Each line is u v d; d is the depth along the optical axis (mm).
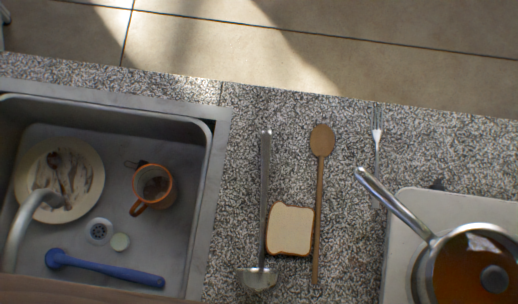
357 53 2221
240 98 1221
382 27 2247
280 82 2194
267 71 2205
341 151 1191
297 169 1183
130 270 1268
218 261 1138
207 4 2277
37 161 1337
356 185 1174
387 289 1059
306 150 1192
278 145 1195
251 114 1212
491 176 1176
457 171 1179
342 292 1122
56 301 613
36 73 1238
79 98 1222
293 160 1187
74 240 1304
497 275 910
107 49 2233
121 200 1326
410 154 1189
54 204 1020
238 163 1187
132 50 2231
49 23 2262
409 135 1199
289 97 1221
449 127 1202
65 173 1338
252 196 1169
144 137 1359
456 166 1182
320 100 1219
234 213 1161
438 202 1097
